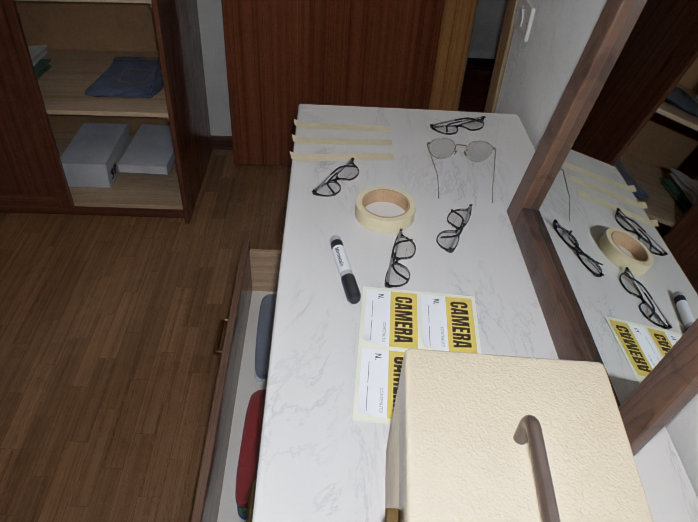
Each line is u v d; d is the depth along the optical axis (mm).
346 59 2390
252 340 1466
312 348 769
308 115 1250
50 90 2147
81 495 1494
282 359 753
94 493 1500
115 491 1509
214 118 2702
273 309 1498
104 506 1476
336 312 821
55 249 2206
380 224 949
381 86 2476
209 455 1049
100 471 1548
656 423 575
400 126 1236
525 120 1330
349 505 611
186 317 1985
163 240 2280
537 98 1255
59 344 1864
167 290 2076
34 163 2151
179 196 2355
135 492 1510
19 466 1541
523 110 1345
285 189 2583
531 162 944
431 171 1109
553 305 805
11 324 1914
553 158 897
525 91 1334
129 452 1596
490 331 809
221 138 2760
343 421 688
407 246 938
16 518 1434
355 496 619
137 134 2474
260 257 1518
